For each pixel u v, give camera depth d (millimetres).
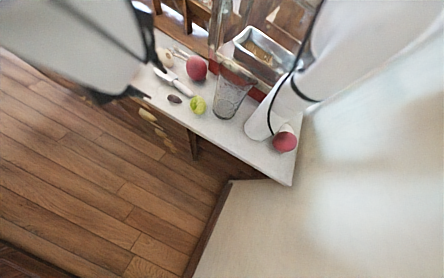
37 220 721
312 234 247
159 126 538
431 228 133
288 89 193
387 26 98
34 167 807
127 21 105
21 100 929
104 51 101
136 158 1016
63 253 703
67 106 1011
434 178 148
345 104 351
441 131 162
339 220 218
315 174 319
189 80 391
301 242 258
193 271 706
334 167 281
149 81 344
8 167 769
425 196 148
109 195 870
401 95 231
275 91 216
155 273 786
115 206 857
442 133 161
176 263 836
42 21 66
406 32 100
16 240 668
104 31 89
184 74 395
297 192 342
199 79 372
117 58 115
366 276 157
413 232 142
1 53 1013
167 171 1049
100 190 866
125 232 820
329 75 147
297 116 496
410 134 190
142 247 816
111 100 154
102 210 828
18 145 824
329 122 373
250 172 627
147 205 915
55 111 970
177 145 736
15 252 593
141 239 831
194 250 894
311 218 266
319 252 219
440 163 150
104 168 923
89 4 78
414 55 245
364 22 103
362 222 189
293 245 270
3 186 731
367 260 163
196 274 671
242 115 402
